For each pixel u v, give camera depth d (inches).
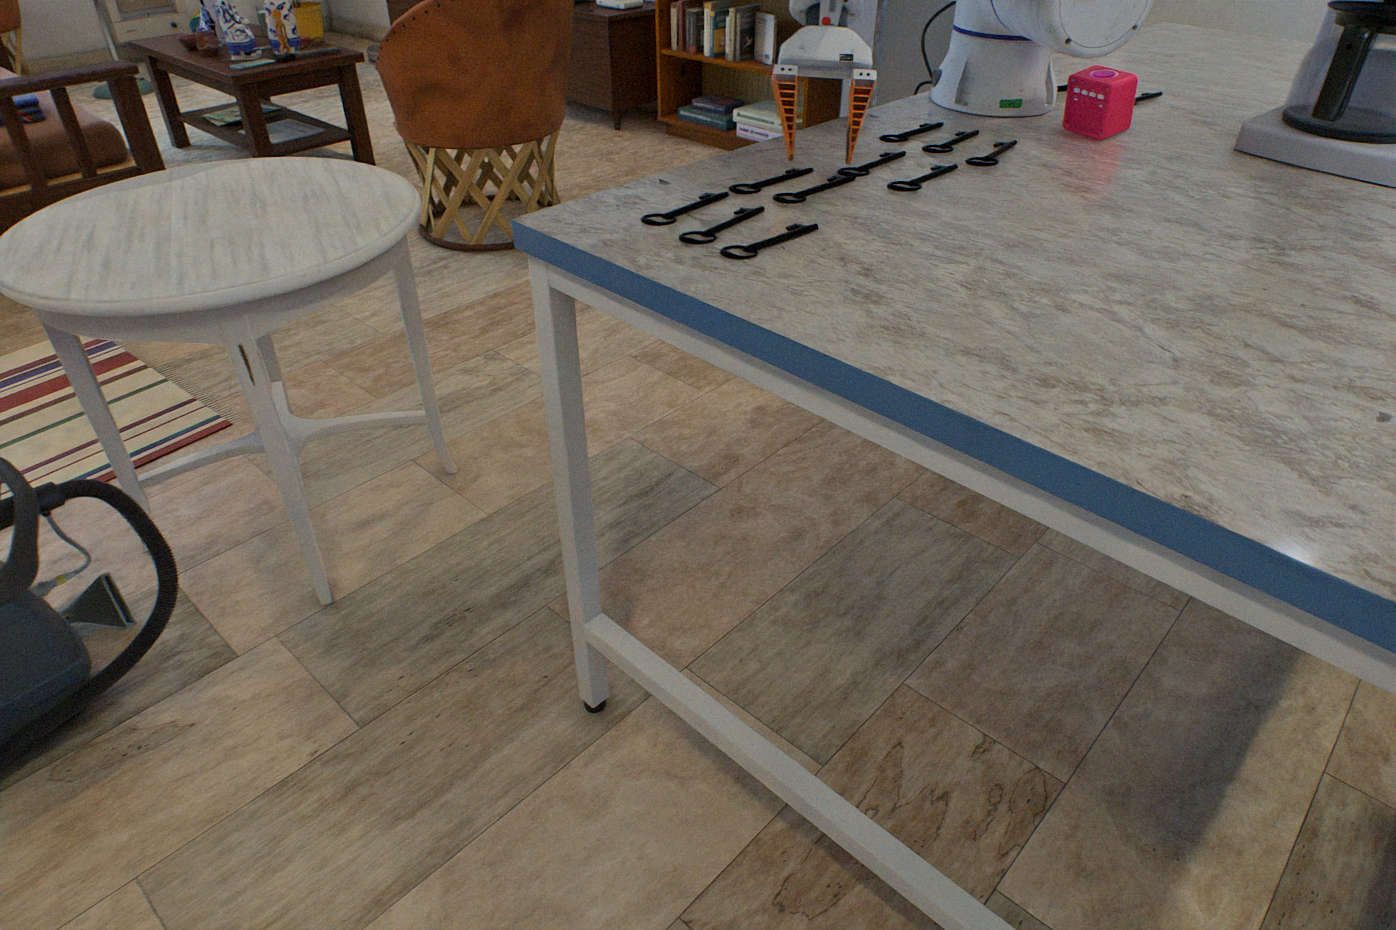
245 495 77.18
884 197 42.29
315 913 47.52
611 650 52.15
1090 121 50.61
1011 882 49.23
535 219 39.67
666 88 162.52
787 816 52.54
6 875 48.87
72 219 60.26
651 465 81.16
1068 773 54.97
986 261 36.18
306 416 87.50
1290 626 22.76
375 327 102.94
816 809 43.43
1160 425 26.36
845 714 58.62
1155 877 49.42
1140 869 49.82
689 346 35.22
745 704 59.25
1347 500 23.46
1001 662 62.31
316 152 157.85
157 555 57.30
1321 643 22.36
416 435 84.89
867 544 72.47
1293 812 52.68
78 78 104.14
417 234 126.21
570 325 42.49
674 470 80.56
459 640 63.70
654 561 70.66
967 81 54.67
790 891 48.80
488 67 105.68
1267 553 21.99
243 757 55.49
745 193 41.96
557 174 147.93
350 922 47.16
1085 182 44.43
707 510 75.92
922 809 52.94
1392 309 32.99
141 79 203.78
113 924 46.79
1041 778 54.68
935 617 65.84
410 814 52.44
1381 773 54.84
